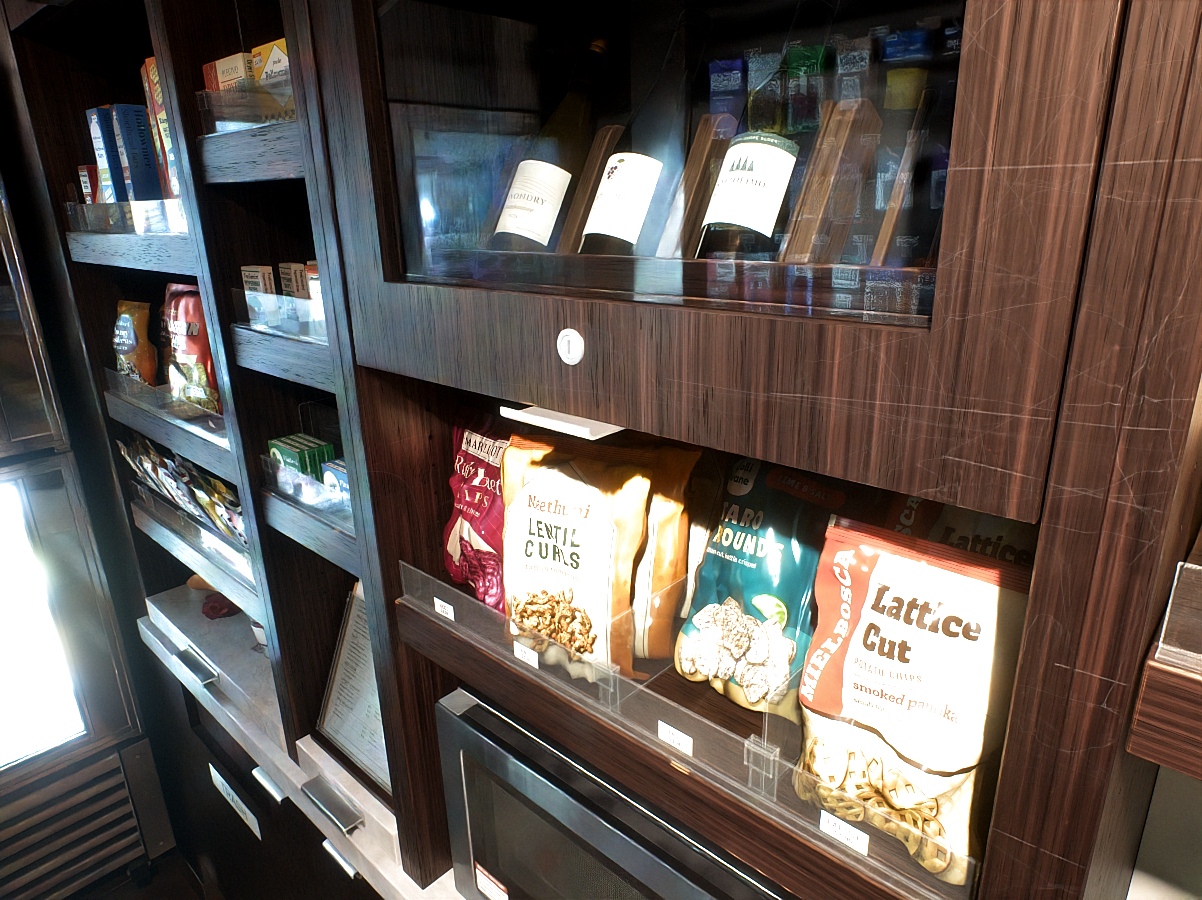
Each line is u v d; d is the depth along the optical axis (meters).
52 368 1.503
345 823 0.992
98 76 1.328
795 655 0.591
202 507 1.215
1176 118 0.275
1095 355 0.310
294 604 1.082
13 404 1.470
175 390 1.237
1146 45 0.275
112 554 1.694
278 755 1.177
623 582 0.649
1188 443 0.307
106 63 1.332
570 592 0.655
